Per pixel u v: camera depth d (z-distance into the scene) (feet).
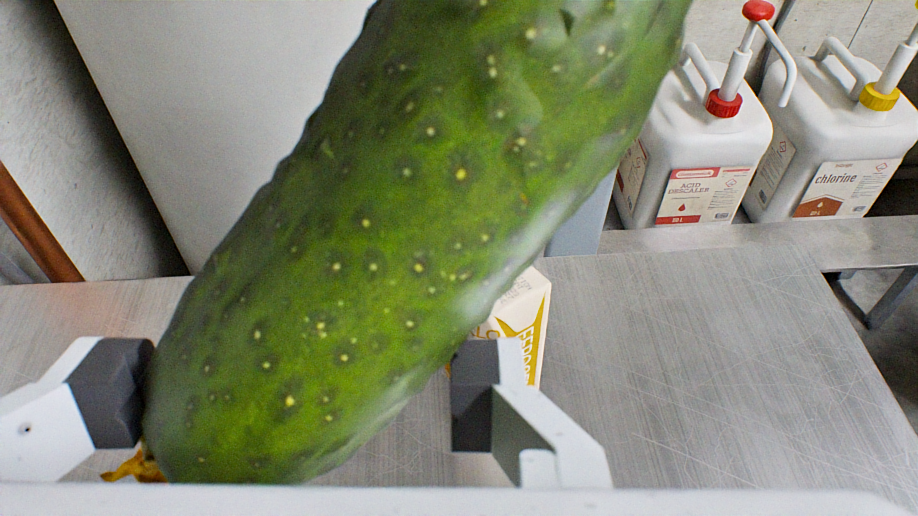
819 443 1.058
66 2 1.473
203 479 0.370
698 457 1.046
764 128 4.012
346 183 0.311
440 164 0.292
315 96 1.421
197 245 2.011
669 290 1.282
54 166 1.906
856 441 1.059
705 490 0.278
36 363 1.189
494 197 0.297
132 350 0.421
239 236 0.368
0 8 1.691
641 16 0.278
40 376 1.170
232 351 0.343
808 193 4.347
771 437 1.067
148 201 2.543
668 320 1.232
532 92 0.279
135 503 0.274
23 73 1.778
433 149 0.290
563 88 0.278
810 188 4.311
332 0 1.260
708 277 1.303
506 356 0.405
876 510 0.262
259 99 1.429
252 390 0.338
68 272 1.674
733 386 1.133
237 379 0.340
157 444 0.384
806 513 0.262
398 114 0.295
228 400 0.343
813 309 1.244
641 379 1.146
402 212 0.301
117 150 2.306
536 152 0.288
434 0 0.291
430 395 1.131
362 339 0.323
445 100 0.284
